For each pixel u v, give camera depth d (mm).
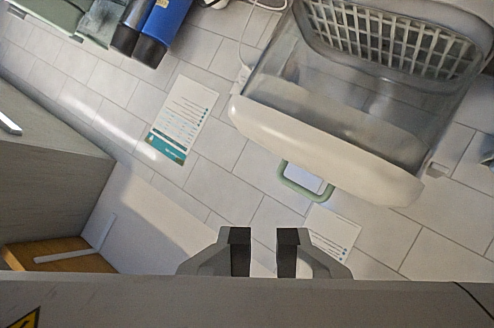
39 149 657
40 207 723
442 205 540
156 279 91
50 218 760
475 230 516
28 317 76
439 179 548
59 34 1035
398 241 558
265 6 725
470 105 547
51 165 697
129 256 795
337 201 609
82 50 976
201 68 786
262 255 651
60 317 77
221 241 126
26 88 1060
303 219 630
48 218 755
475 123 540
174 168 771
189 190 744
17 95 992
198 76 785
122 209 828
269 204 662
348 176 331
